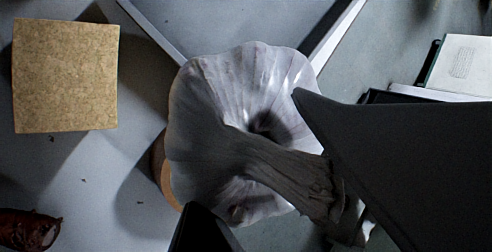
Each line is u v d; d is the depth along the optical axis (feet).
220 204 0.221
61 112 0.425
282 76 0.244
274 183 0.170
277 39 1.155
